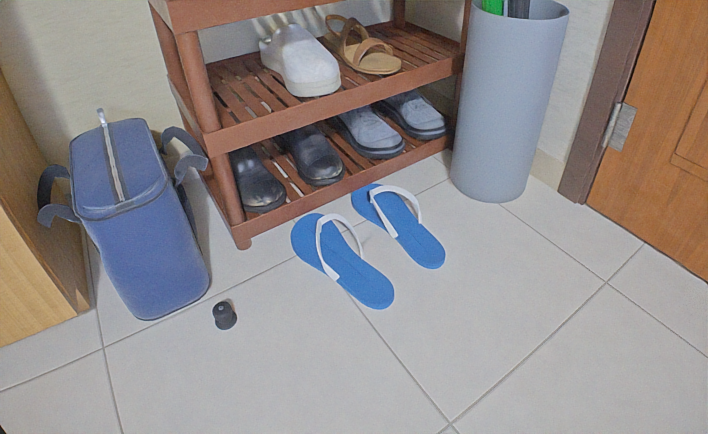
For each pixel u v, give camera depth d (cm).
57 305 56.4
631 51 69.4
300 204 82.2
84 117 76.8
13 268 49.9
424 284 72.9
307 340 64.0
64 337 62.0
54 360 58.4
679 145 67.3
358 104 78.7
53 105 72.2
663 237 75.3
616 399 54.7
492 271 75.2
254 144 99.6
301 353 62.1
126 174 57.7
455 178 93.7
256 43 91.7
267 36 88.6
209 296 70.5
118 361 59.5
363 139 94.1
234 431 52.1
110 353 60.5
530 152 84.4
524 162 85.0
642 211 77.7
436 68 87.1
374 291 70.3
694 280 71.4
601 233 82.5
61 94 72.3
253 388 57.3
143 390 56.0
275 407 55.1
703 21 58.1
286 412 54.6
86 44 71.2
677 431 49.6
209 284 70.9
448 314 67.9
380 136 92.5
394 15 108.0
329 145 90.6
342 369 60.1
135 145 64.7
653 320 65.2
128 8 72.9
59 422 50.2
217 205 80.8
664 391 54.9
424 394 56.8
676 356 59.3
